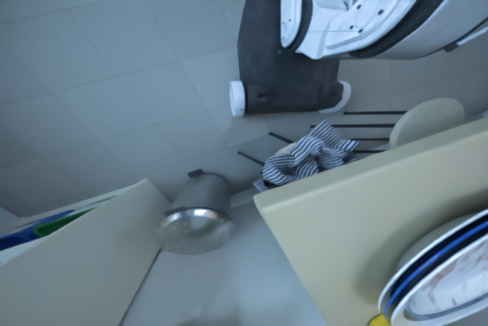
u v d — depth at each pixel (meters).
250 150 0.844
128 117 0.665
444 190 0.117
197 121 0.728
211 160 0.822
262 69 0.551
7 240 0.641
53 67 0.555
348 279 0.145
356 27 0.229
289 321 0.299
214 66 0.653
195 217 0.424
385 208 0.111
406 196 0.110
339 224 0.108
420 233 0.137
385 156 0.109
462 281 0.170
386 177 0.098
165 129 0.714
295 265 0.118
